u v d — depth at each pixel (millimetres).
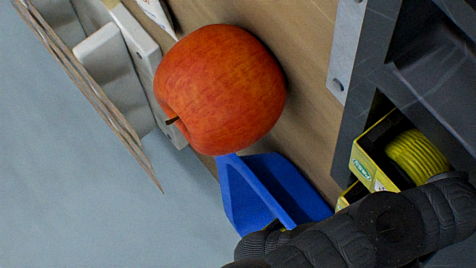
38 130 943
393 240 180
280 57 399
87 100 951
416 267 202
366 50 238
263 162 519
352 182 349
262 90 393
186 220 900
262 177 510
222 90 387
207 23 476
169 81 394
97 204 911
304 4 326
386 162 258
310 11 325
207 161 848
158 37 632
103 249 895
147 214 904
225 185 601
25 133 942
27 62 971
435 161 254
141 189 914
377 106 267
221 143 400
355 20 261
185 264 885
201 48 393
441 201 189
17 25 987
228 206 666
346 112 290
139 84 764
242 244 230
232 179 576
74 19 844
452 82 230
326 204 514
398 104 245
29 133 942
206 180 913
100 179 920
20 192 920
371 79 250
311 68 370
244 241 230
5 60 973
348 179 345
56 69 966
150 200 909
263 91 393
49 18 812
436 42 233
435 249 192
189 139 420
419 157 254
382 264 178
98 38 659
